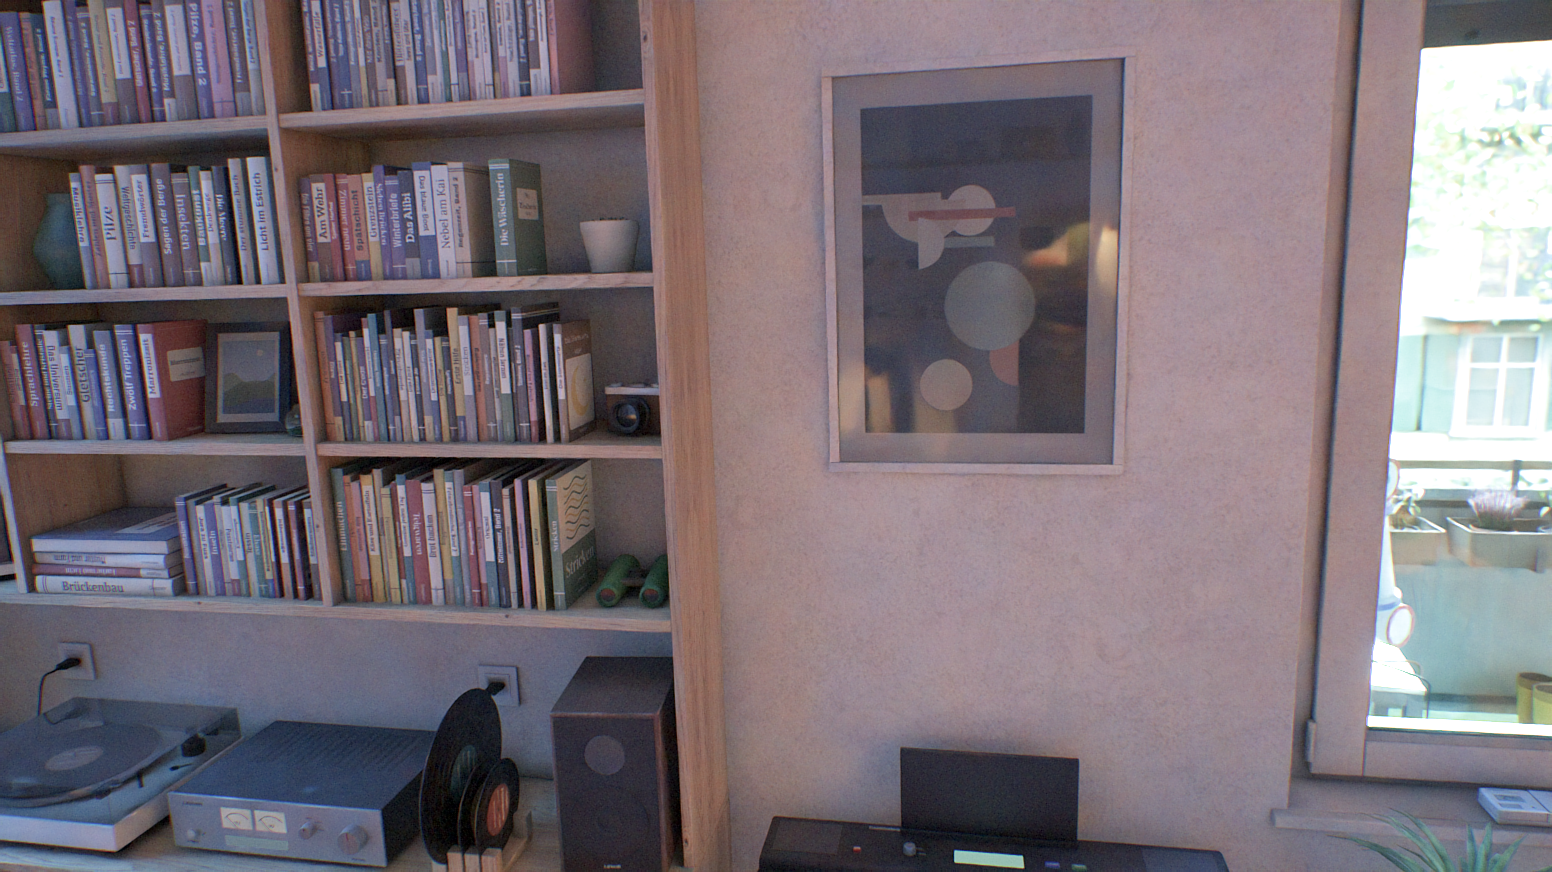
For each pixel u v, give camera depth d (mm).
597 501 1943
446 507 1751
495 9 1573
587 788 1697
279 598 1848
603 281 1591
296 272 1694
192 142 1802
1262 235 1650
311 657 2137
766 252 1814
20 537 1910
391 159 1897
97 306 2081
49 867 1814
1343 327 1745
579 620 1704
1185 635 1793
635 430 1743
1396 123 1672
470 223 1652
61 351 1839
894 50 1709
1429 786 1868
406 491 1758
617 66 1782
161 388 1811
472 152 1864
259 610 1827
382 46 1617
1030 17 1658
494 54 1586
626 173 1814
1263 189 1637
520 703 2058
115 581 1891
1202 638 1788
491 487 1722
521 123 1702
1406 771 1861
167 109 1712
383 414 1735
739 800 2027
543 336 1650
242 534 1842
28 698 2311
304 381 1724
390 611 1774
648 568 1948
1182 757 1834
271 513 1824
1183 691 1812
